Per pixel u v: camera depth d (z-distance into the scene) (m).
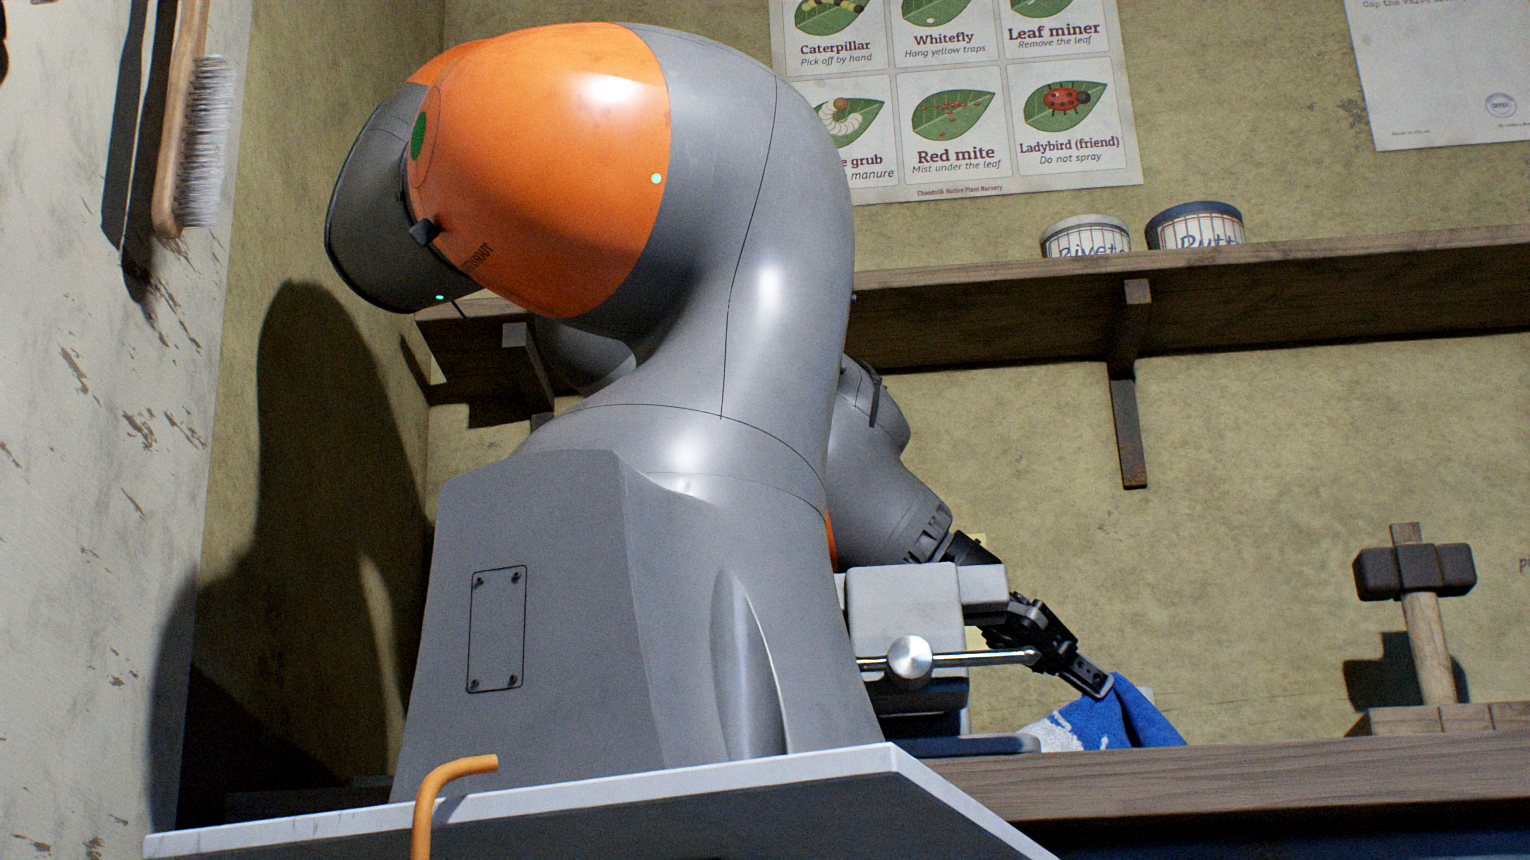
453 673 0.762
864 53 2.191
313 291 1.627
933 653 1.152
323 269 1.664
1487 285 1.868
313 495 1.586
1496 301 1.902
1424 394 1.941
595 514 0.764
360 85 1.842
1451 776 1.156
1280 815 1.175
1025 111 2.134
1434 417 1.929
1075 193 2.085
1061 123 2.123
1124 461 1.930
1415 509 1.889
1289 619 1.854
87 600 1.053
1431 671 1.609
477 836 0.720
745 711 0.782
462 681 0.759
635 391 0.867
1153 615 1.870
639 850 0.757
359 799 1.221
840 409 1.479
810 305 0.921
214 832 0.744
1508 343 1.955
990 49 2.175
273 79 1.551
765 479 0.847
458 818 0.702
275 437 1.491
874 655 1.178
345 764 1.629
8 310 0.977
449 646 0.768
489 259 0.923
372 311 1.830
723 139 0.918
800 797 0.670
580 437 0.850
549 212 0.895
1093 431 1.961
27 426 0.991
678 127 0.908
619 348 1.380
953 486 1.951
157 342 1.188
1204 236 1.900
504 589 0.768
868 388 1.485
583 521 0.765
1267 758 1.172
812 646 0.811
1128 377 1.970
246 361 1.431
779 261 0.923
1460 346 1.959
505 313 1.868
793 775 0.654
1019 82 2.152
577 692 0.735
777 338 0.899
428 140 0.922
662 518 0.796
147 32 1.207
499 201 0.896
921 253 2.073
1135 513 1.918
